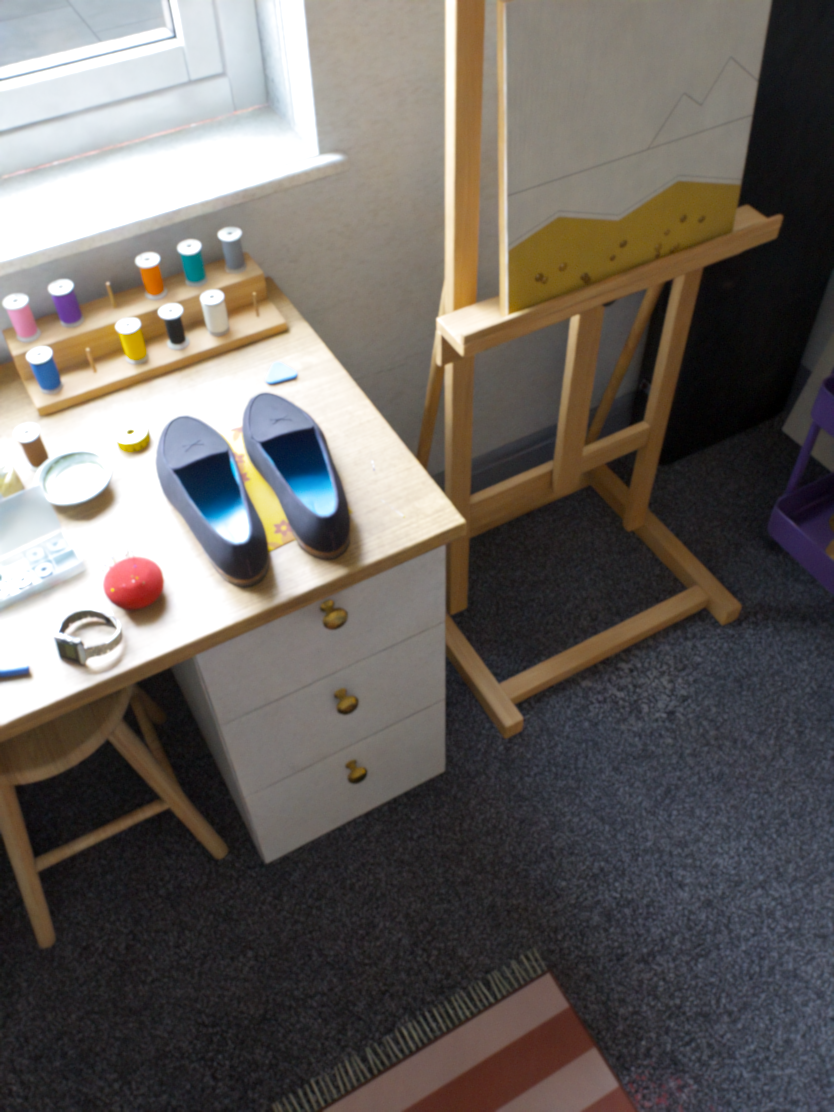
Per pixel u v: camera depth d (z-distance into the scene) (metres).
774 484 2.268
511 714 1.848
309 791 1.569
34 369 1.339
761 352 2.176
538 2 1.113
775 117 1.697
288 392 1.386
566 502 2.245
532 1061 1.508
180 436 1.266
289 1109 1.476
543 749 1.852
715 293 1.949
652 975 1.590
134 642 1.121
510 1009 1.556
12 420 1.361
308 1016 1.562
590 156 1.277
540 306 1.371
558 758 1.843
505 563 2.136
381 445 1.315
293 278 1.614
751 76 1.327
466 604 1.995
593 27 1.166
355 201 1.573
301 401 1.373
